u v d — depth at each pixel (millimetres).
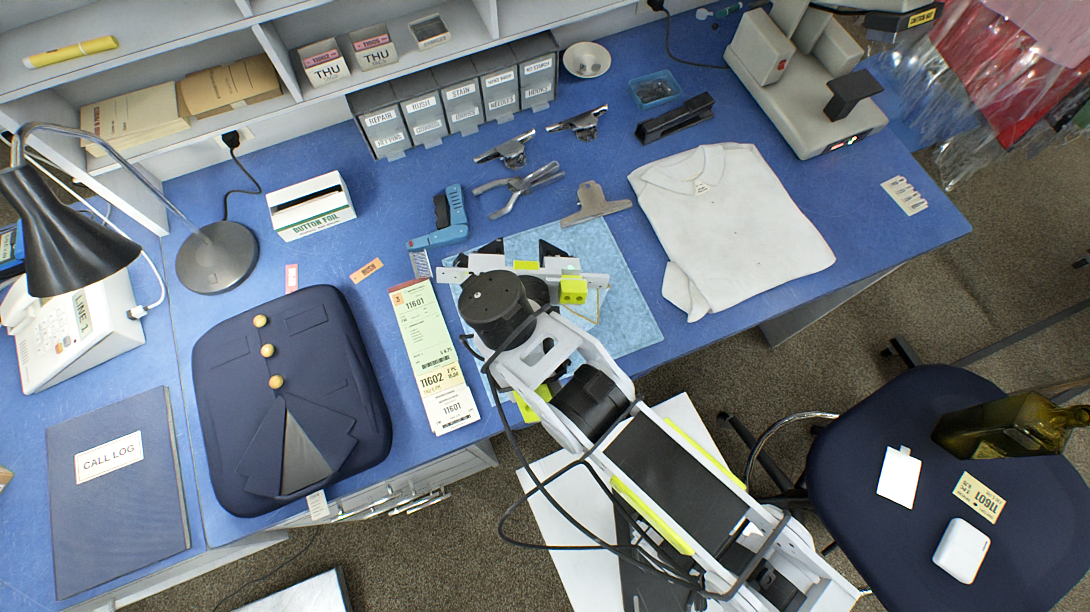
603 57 1127
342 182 993
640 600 758
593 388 429
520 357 451
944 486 885
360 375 837
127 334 872
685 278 921
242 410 823
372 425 810
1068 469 895
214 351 860
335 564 1543
